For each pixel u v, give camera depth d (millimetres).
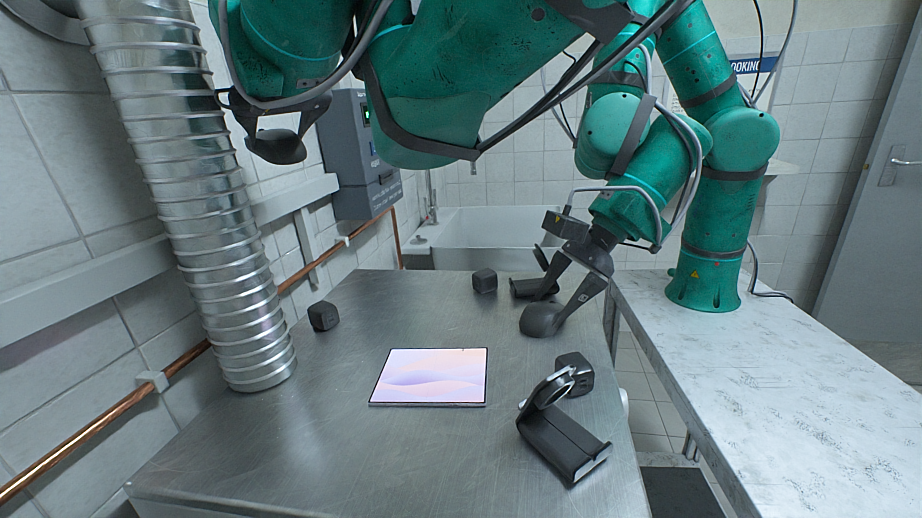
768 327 794
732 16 1603
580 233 594
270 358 549
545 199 2057
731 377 668
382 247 1275
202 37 589
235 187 472
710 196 790
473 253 1357
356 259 1096
